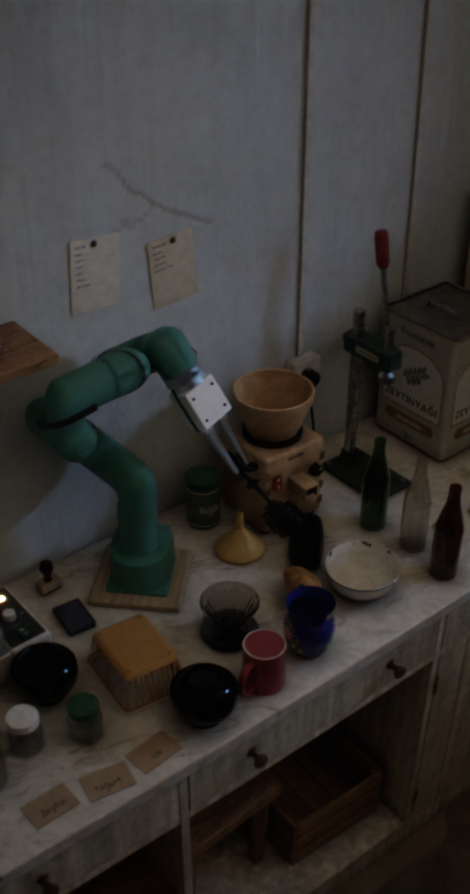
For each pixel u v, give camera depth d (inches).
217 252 82.85
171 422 88.25
